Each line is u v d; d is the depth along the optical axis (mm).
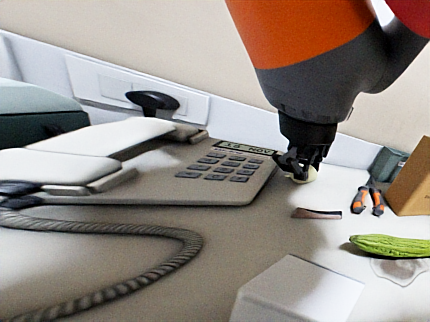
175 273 120
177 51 243
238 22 120
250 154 264
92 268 107
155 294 107
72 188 127
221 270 133
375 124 476
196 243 138
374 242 194
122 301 99
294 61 137
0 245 101
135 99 221
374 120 466
